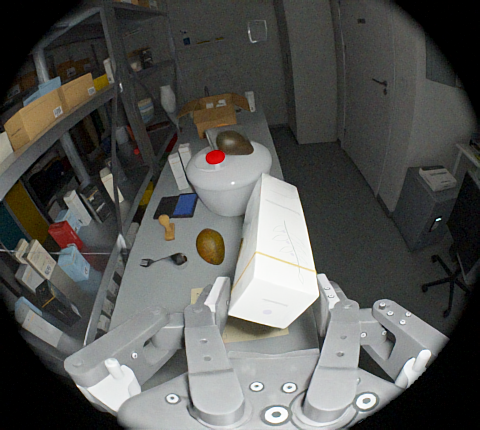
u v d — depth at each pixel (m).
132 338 0.068
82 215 0.664
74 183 2.198
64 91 0.475
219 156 0.555
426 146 1.227
